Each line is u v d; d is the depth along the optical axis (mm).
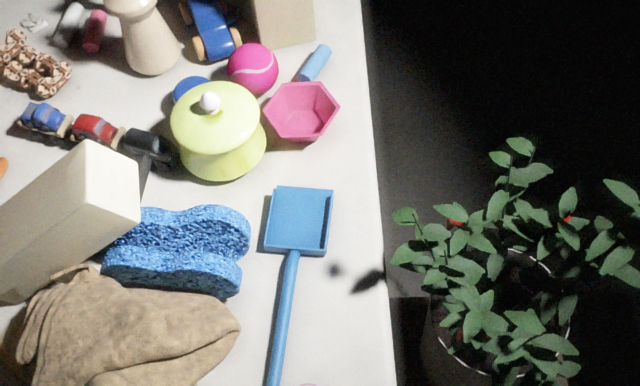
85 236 676
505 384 757
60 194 661
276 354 707
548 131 1688
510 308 867
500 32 1856
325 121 864
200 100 766
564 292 777
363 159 840
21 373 688
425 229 679
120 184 678
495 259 813
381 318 738
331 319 740
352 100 886
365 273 764
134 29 853
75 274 729
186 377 632
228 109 782
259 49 852
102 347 618
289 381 708
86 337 636
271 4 864
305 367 715
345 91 894
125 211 665
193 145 772
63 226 654
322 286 759
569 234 736
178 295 721
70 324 653
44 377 622
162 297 715
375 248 780
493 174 1634
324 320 739
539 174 747
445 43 1846
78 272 726
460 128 1704
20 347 658
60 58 948
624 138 1666
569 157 1648
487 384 839
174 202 823
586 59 1794
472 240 771
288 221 795
